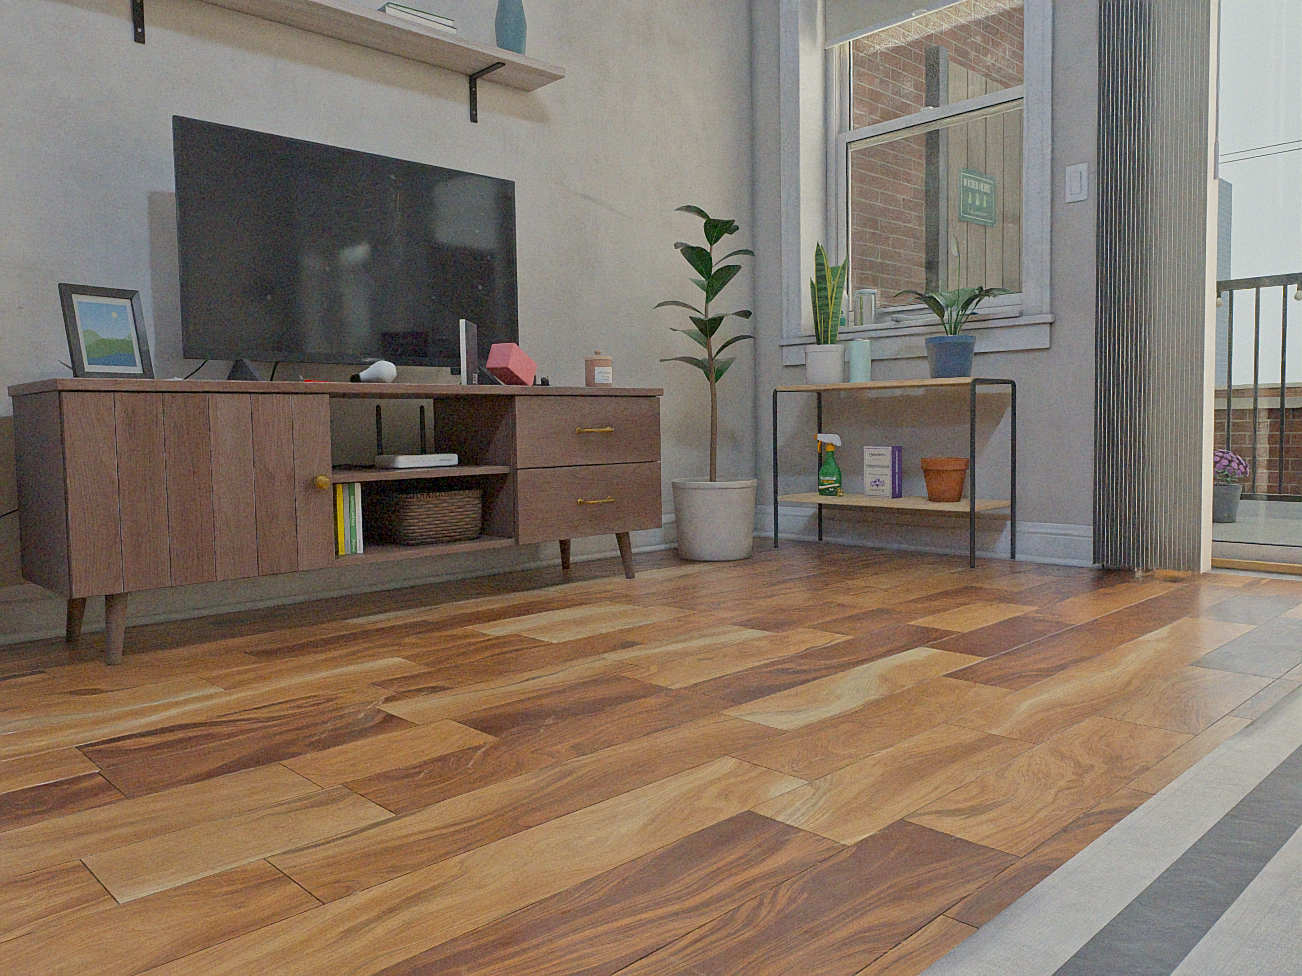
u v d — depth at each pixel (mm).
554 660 1971
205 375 2520
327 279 2518
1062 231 3095
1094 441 2947
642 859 1066
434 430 2900
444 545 2522
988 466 3318
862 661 1922
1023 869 1028
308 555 2221
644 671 1872
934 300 3124
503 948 890
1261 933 888
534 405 2650
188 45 2465
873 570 3074
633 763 1367
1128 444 2870
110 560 1938
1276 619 2248
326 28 2660
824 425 3795
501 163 3132
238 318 2365
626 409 2885
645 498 2951
